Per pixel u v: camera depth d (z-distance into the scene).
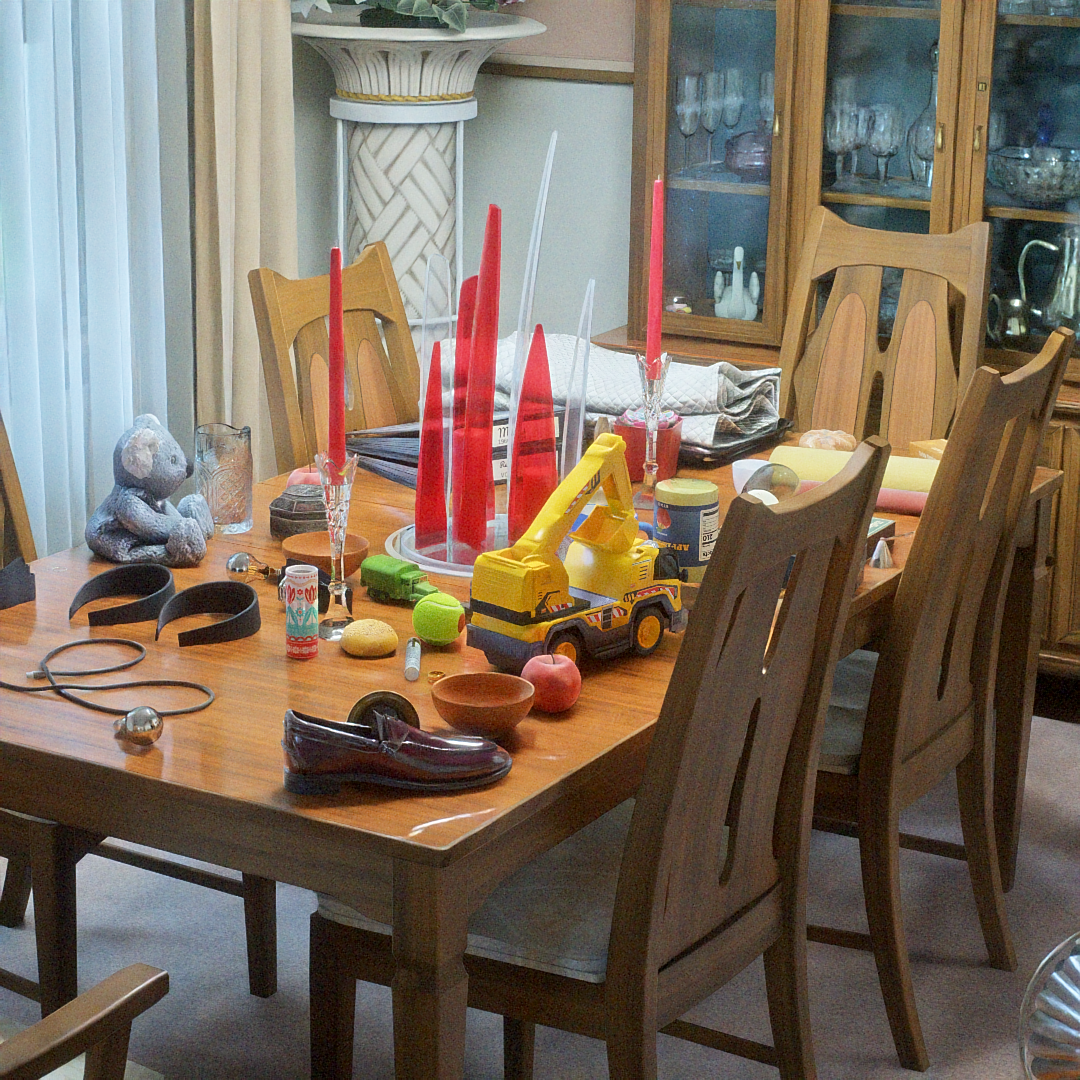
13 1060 2.440
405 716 2.870
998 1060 3.776
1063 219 4.943
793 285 5.209
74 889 3.502
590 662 3.210
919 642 3.610
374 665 3.185
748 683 3.004
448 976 2.702
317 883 2.744
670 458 4.065
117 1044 2.553
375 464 4.117
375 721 2.801
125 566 3.435
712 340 5.324
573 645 3.128
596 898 3.128
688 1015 3.902
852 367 4.879
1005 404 3.580
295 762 2.754
